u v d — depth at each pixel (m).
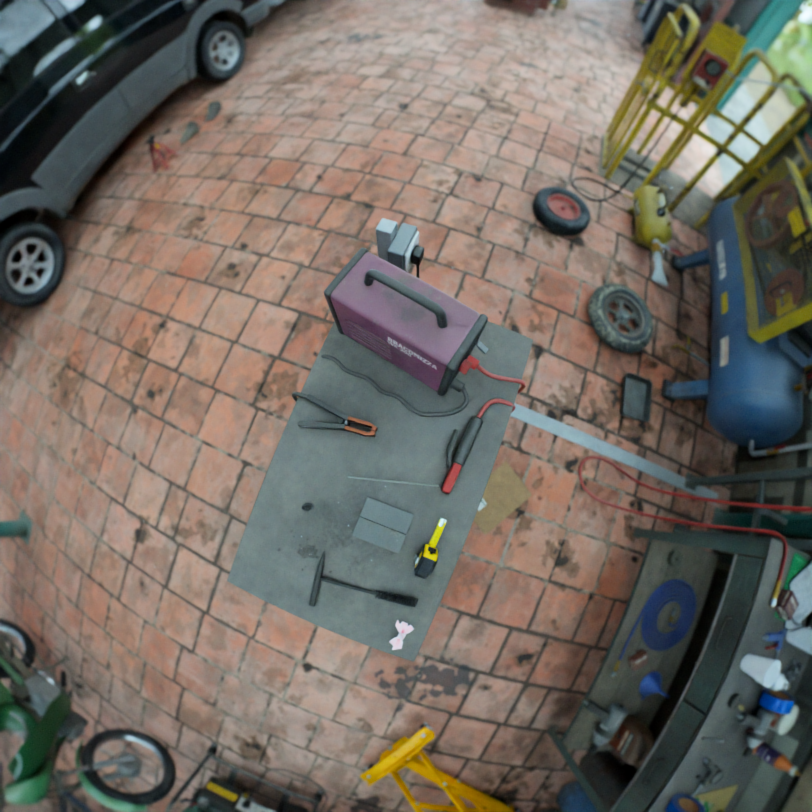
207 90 2.227
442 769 1.326
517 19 2.601
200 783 1.248
